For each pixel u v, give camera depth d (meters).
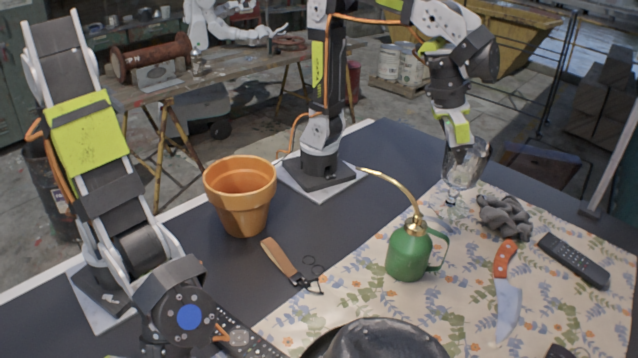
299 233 0.741
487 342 0.522
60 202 1.760
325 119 0.783
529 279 0.632
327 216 0.788
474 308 0.579
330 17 0.646
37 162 1.603
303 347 0.525
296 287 0.624
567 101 4.294
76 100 0.329
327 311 0.581
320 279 0.639
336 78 0.758
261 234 0.735
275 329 0.550
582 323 0.537
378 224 0.769
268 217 0.781
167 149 2.708
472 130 3.318
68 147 0.324
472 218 0.785
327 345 0.523
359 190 0.872
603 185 0.756
